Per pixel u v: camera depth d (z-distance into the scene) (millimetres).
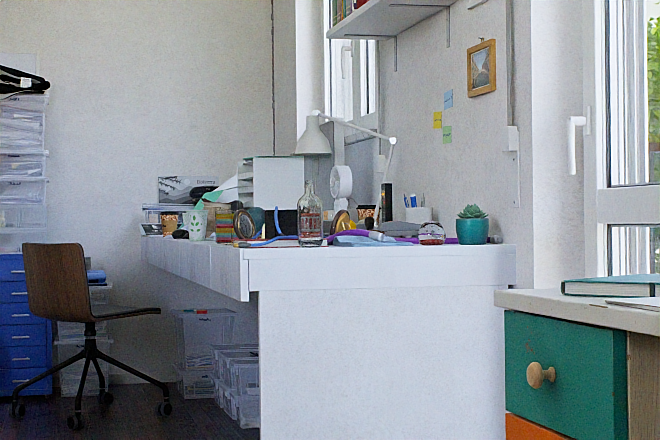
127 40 6055
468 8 3170
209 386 5759
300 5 5529
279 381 2758
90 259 5774
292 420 2764
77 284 4757
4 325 5498
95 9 6019
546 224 2791
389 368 2818
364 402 2803
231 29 6176
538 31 2788
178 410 5158
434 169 3511
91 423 4849
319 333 2779
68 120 5987
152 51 6083
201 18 6140
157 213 5989
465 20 3230
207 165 6145
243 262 2741
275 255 2756
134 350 6058
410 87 3740
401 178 3850
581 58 2812
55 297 4856
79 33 6001
